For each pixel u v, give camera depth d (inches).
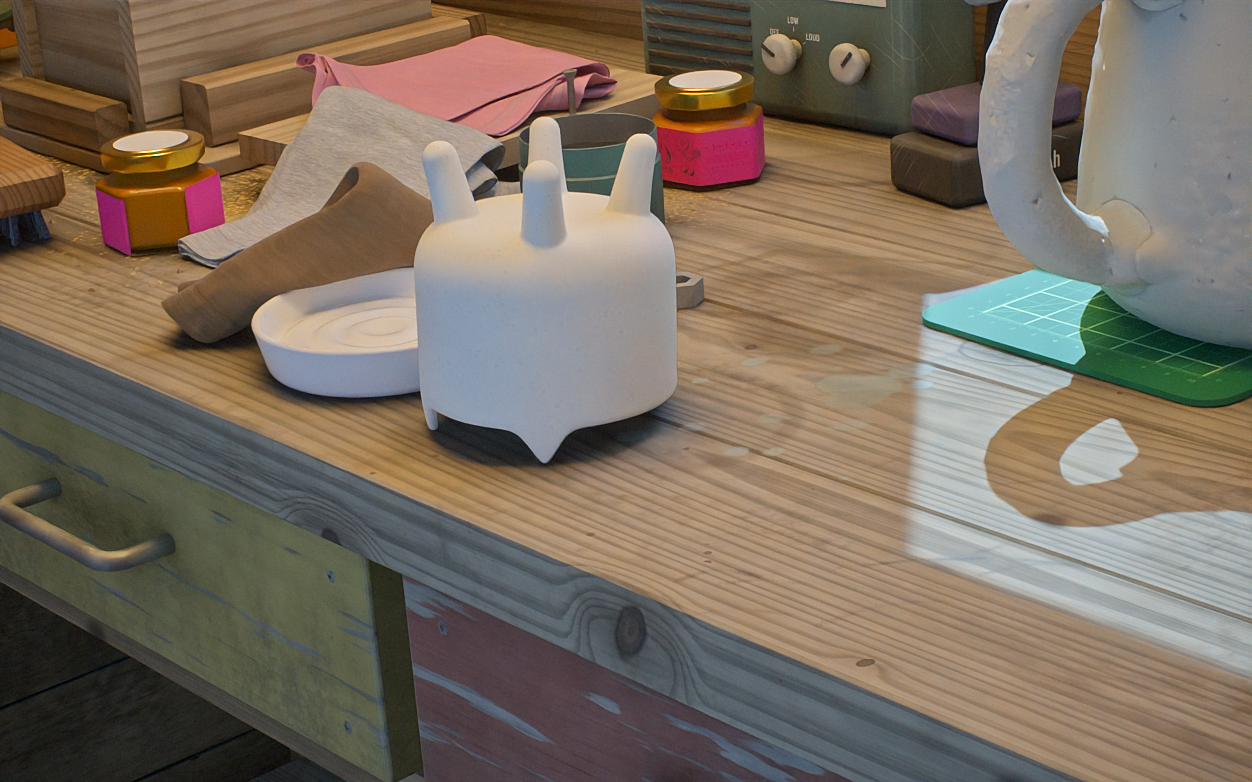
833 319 46.06
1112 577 35.04
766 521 37.71
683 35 61.02
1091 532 36.51
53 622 86.65
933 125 52.58
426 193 51.49
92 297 50.59
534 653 39.12
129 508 48.51
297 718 45.67
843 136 57.94
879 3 56.32
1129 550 35.84
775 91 59.40
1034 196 40.81
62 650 87.14
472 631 40.32
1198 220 41.26
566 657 38.48
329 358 43.36
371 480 40.52
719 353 44.82
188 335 47.90
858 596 35.06
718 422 41.67
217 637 47.20
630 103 56.57
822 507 38.05
